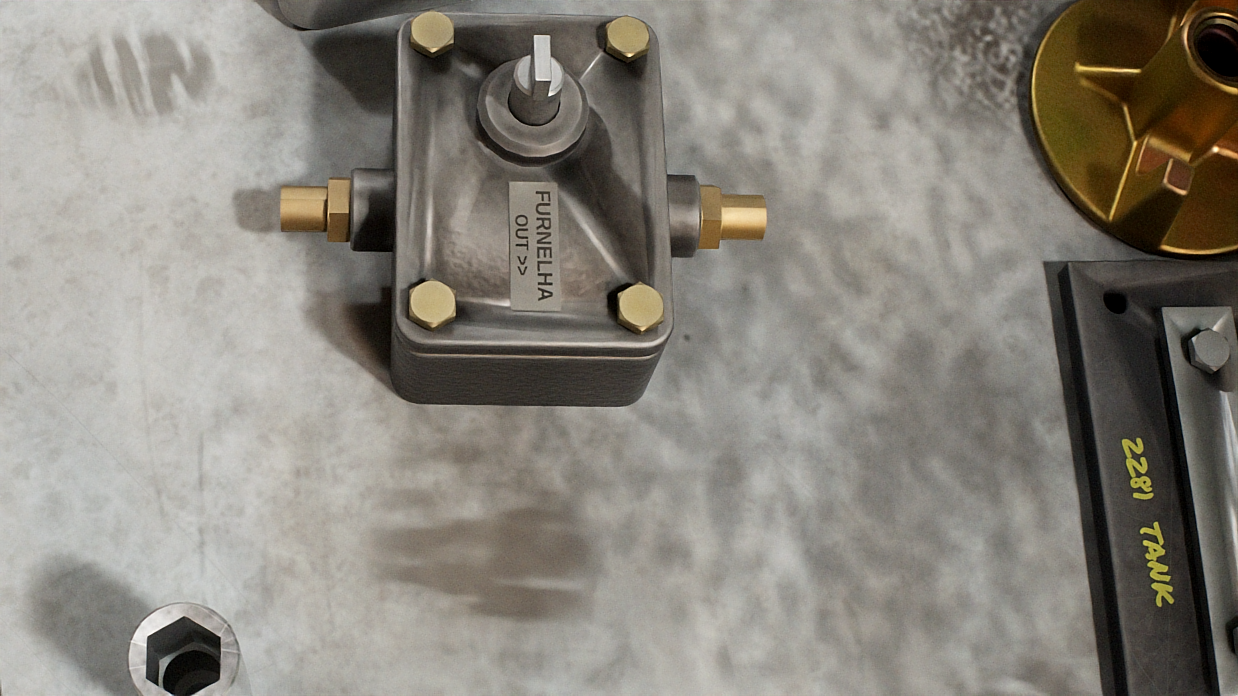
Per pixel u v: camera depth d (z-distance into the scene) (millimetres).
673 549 474
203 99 516
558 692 461
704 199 475
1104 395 480
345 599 468
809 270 501
